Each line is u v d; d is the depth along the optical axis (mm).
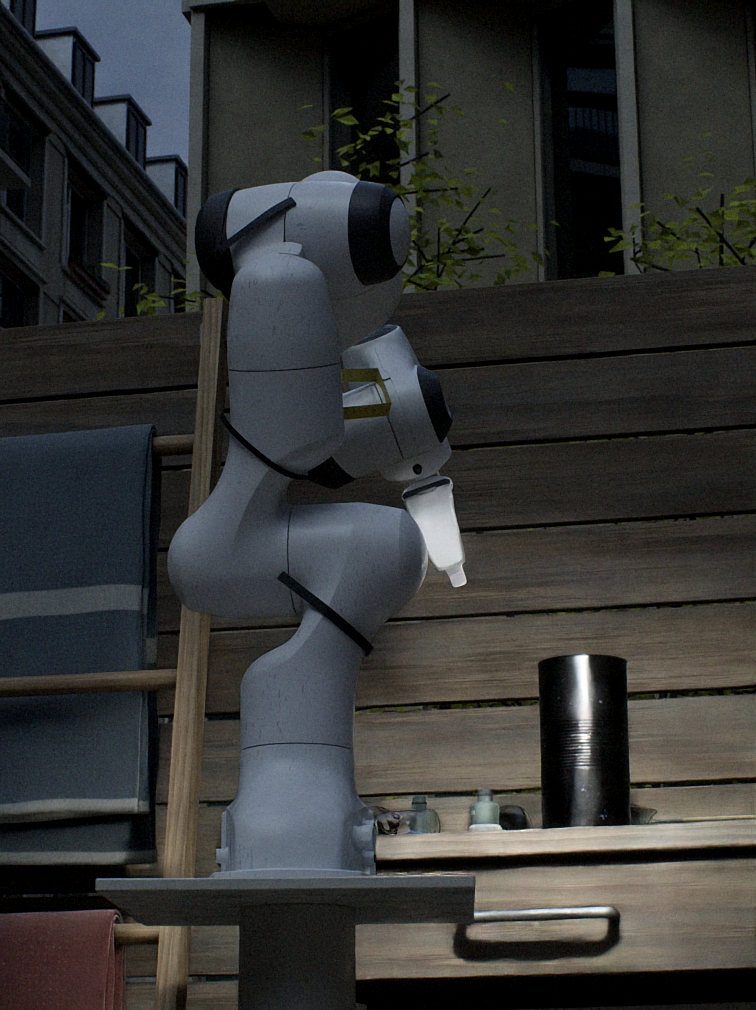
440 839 2660
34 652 3409
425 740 3521
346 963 2302
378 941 2666
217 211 2437
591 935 2615
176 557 2404
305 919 2287
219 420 3475
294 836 2231
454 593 3565
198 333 3759
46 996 3150
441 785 3499
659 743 3444
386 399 2755
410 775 3513
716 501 3512
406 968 2651
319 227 2399
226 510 2384
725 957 2577
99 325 3800
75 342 3802
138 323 3786
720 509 3508
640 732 3454
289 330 2344
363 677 3564
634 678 3474
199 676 3300
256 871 2202
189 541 2399
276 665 2351
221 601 2400
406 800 3505
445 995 2886
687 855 2662
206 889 2182
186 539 2402
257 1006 2278
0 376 3817
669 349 3592
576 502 3559
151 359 3766
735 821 2594
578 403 3594
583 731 2706
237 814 2271
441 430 2774
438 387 2778
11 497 3476
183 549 2399
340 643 2363
